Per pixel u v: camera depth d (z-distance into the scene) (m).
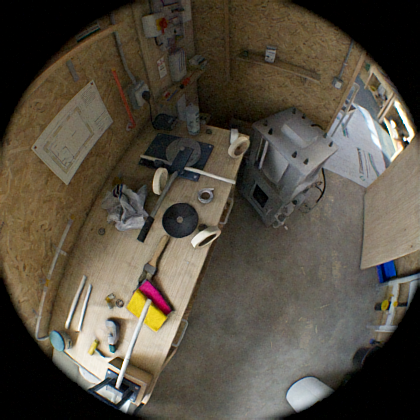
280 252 1.632
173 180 0.885
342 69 0.843
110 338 0.574
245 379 1.172
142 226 0.775
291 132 1.026
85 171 0.727
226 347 1.314
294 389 1.010
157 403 1.041
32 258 0.505
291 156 1.003
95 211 0.830
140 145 0.981
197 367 1.236
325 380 1.063
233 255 1.635
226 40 0.992
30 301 0.480
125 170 0.917
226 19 0.828
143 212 0.813
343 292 1.438
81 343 0.572
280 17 0.716
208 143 0.971
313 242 1.655
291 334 1.329
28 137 0.381
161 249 0.746
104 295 0.676
